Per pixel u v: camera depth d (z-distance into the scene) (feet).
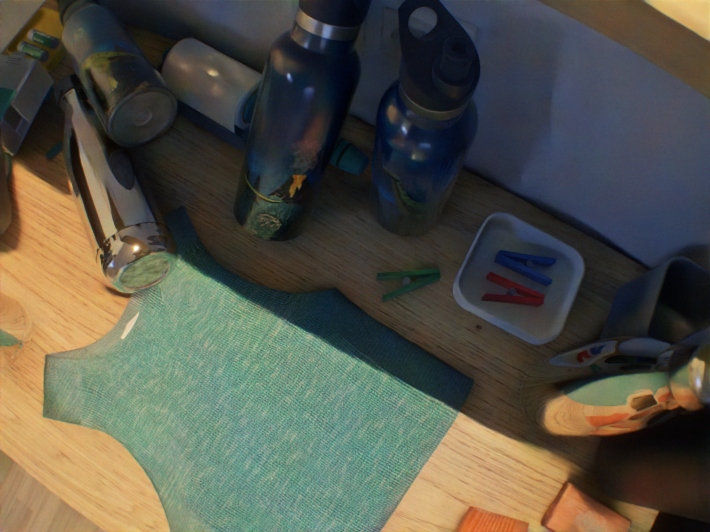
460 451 1.480
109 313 1.586
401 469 1.438
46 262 1.630
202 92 1.599
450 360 1.551
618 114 1.134
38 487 4.194
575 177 1.455
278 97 1.213
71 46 1.544
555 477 1.454
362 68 1.522
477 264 1.620
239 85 1.566
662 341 0.913
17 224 1.666
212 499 1.410
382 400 1.489
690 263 1.295
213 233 1.655
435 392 1.494
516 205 1.681
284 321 1.550
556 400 1.199
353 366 1.514
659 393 0.839
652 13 0.290
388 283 1.613
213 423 1.472
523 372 1.540
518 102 1.304
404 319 1.584
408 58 0.964
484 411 1.510
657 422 0.908
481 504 1.437
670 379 0.784
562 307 1.570
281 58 1.165
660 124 1.077
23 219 1.671
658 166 1.204
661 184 1.256
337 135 1.337
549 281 1.553
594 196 1.483
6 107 1.566
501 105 1.352
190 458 1.430
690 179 1.168
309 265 1.627
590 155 1.330
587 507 1.384
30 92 1.661
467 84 0.957
